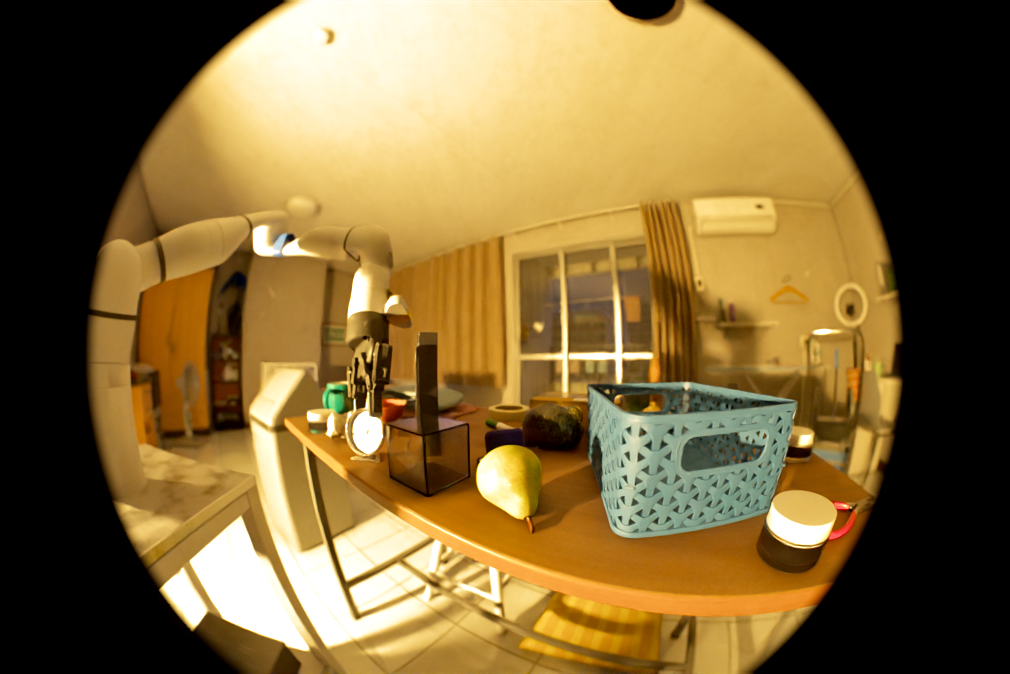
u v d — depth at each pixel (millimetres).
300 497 841
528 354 2754
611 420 229
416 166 1635
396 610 604
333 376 3729
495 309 2753
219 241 272
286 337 2837
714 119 816
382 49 618
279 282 2707
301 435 446
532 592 736
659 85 745
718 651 243
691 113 853
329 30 405
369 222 2412
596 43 597
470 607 528
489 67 817
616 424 212
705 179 1409
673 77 656
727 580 91
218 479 219
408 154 1487
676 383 395
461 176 1810
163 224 1089
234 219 305
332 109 923
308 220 2124
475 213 2418
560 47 661
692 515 176
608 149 1387
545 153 1520
